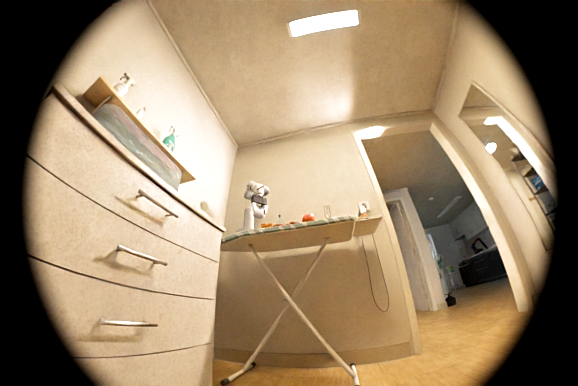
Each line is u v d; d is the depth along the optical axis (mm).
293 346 1042
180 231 614
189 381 436
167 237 548
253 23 1120
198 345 552
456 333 917
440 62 1296
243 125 2014
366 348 928
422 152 2445
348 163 1700
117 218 381
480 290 2500
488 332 683
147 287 426
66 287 217
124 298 347
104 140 356
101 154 347
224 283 1396
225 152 1956
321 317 1103
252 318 1202
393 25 1091
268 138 2183
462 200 3902
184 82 1316
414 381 519
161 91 1054
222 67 1419
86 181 304
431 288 2288
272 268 1370
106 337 264
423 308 2394
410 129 1805
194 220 703
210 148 1662
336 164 1730
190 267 625
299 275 1292
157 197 532
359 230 1134
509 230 951
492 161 1093
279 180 1807
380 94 1698
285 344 1060
